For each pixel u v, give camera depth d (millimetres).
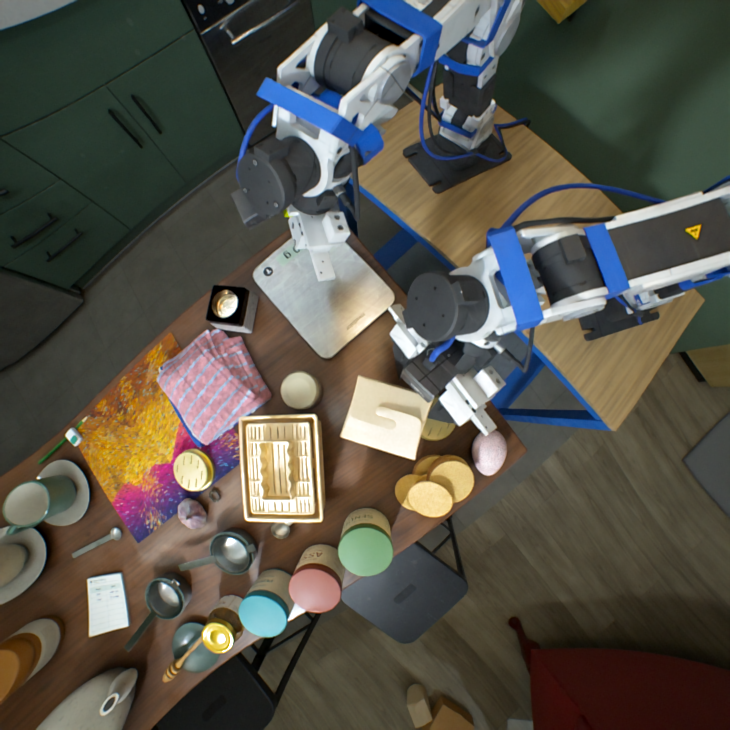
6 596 588
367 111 267
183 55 1012
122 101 1007
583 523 1493
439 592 848
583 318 675
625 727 925
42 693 582
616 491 1509
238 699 806
